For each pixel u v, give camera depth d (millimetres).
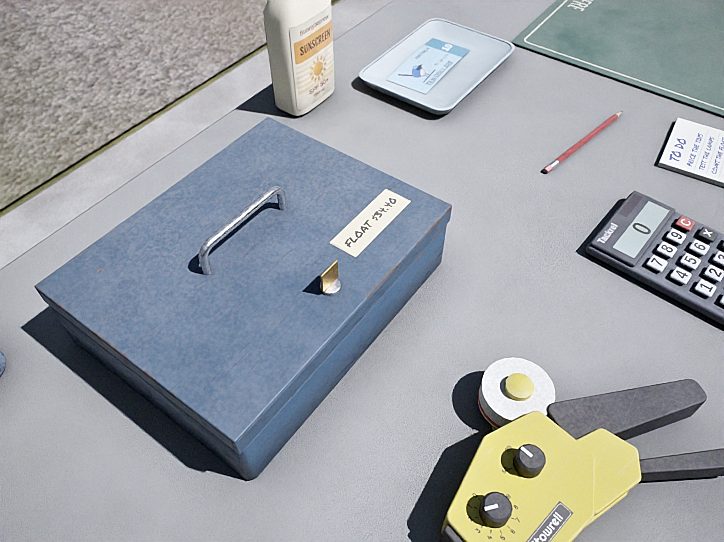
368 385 547
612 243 633
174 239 547
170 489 487
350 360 543
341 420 525
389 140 773
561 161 738
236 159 619
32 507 478
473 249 652
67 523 470
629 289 617
